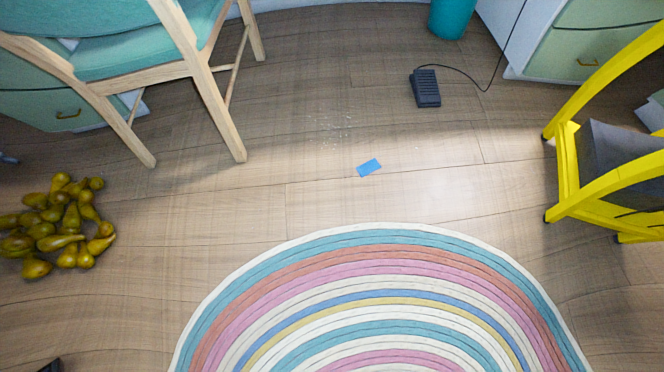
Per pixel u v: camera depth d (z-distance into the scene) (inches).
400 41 46.54
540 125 39.92
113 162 38.19
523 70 38.16
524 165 37.06
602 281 29.74
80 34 17.47
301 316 29.92
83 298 29.52
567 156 31.06
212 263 32.34
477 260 32.04
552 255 31.73
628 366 25.95
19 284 30.36
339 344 28.71
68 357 26.82
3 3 15.39
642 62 47.25
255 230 34.01
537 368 25.90
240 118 40.39
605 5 26.36
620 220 27.35
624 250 31.32
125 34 22.59
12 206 35.13
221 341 28.41
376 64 44.16
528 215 34.12
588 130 28.88
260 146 38.48
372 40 46.56
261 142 38.72
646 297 28.84
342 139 38.71
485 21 44.39
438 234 33.48
